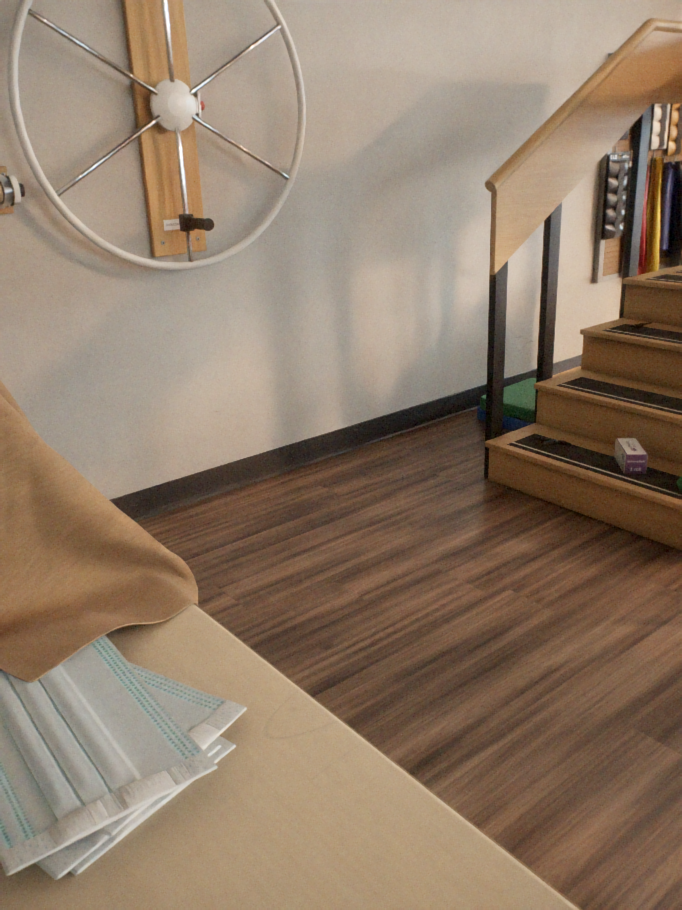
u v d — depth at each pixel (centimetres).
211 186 248.9
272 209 255.9
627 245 301.7
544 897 32.2
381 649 190.5
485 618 201.0
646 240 394.2
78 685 43.7
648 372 278.6
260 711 43.6
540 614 201.7
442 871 33.6
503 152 327.1
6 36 202.3
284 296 276.9
